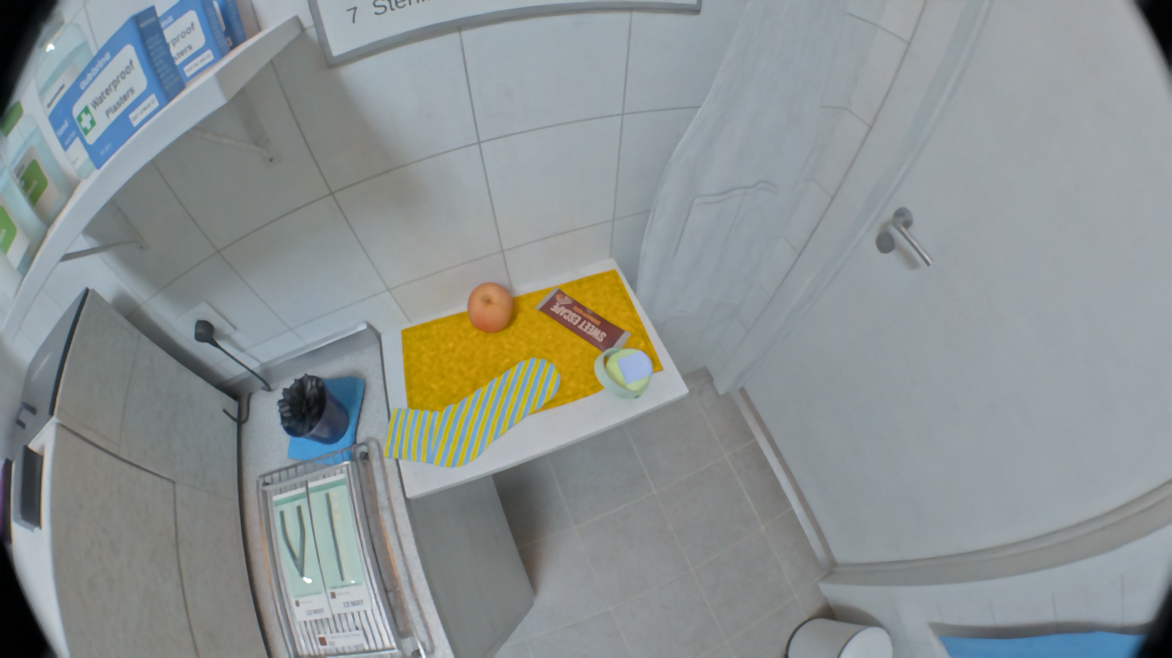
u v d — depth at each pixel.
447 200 0.459
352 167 0.354
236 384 0.485
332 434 0.456
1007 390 0.453
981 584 0.410
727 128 0.475
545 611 1.068
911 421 0.741
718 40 0.396
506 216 0.527
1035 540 0.333
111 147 0.072
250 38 0.164
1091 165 0.169
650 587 1.125
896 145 0.500
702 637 1.018
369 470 0.480
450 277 0.577
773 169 0.591
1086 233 0.220
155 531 0.195
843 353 0.946
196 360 0.408
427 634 0.364
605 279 0.679
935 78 0.365
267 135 0.261
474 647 0.446
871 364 0.849
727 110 0.444
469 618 0.496
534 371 0.575
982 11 0.228
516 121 0.408
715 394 1.532
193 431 0.348
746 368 1.329
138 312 0.273
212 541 0.299
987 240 0.445
